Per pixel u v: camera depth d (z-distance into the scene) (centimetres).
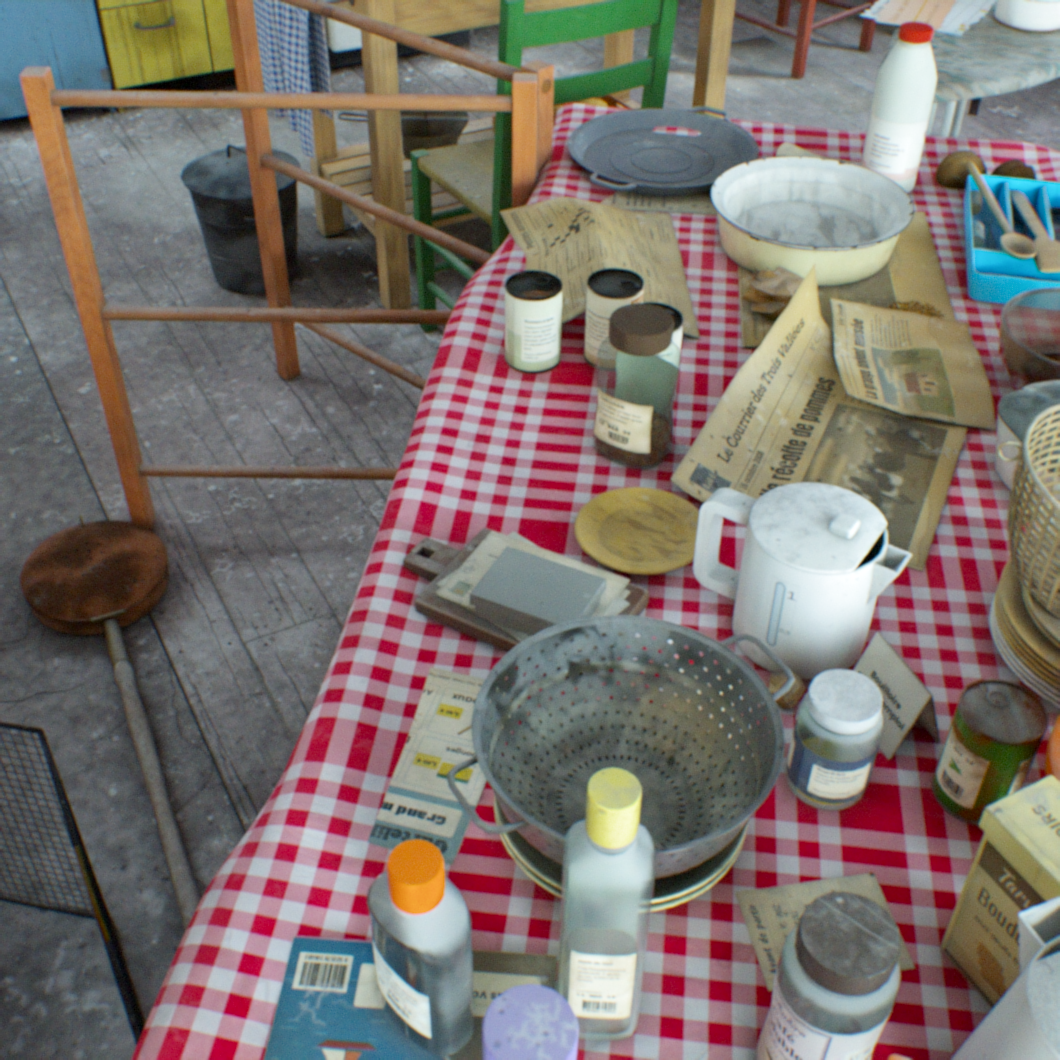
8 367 303.1
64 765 213.3
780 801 114.1
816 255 177.5
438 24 285.8
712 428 150.5
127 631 237.1
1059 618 121.8
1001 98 430.8
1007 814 91.1
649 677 113.4
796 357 164.8
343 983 99.8
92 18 394.0
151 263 341.5
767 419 155.7
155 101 201.7
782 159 197.2
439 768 116.4
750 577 122.0
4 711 222.1
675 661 111.9
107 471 273.4
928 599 134.0
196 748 216.3
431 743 118.6
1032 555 117.0
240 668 230.3
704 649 109.7
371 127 294.1
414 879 84.8
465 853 109.7
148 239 351.6
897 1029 97.8
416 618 130.7
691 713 112.1
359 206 250.0
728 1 315.8
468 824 111.8
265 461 276.4
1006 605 124.2
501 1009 75.5
